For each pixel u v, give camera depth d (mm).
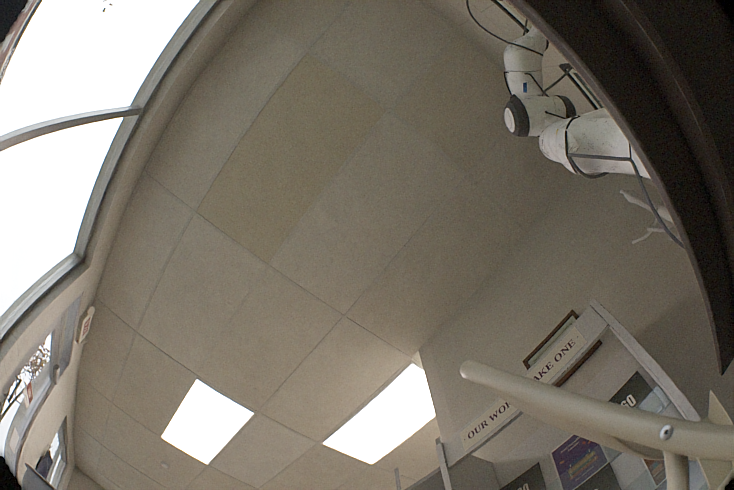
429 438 3107
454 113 2143
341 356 2705
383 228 2377
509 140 2215
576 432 311
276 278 2456
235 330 2584
